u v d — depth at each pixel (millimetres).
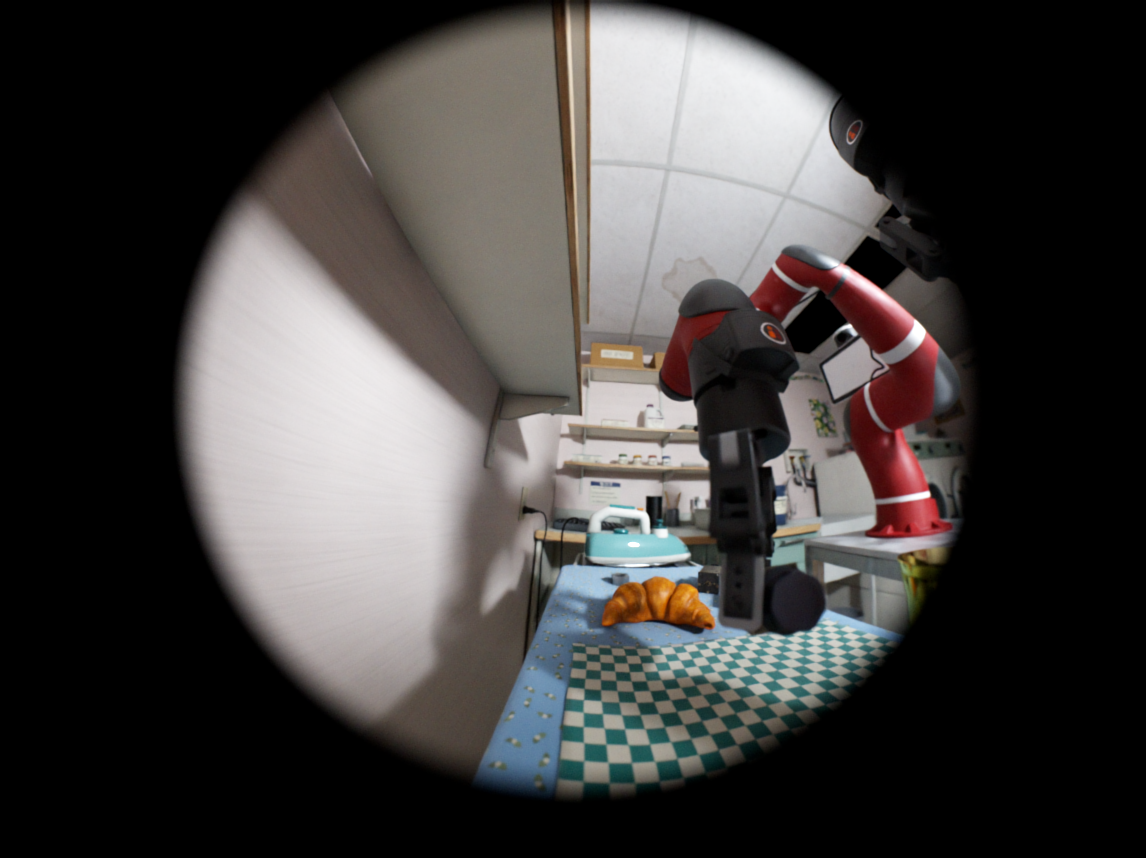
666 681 119
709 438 128
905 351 251
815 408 1806
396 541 225
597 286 1462
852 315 316
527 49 70
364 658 136
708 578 307
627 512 596
